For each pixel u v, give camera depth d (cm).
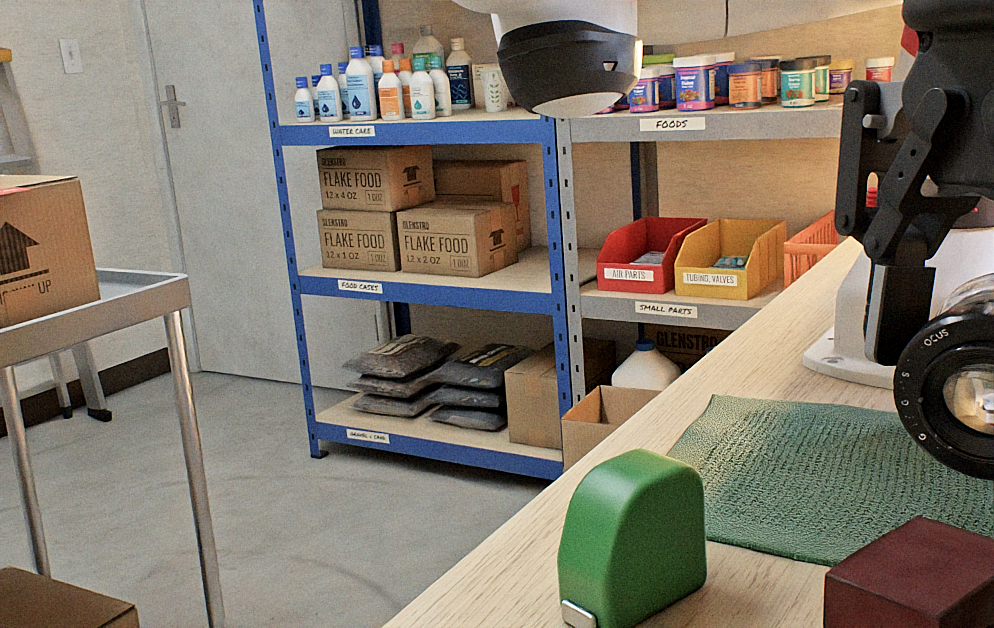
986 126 33.6
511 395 275.3
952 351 35.3
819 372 83.0
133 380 394.1
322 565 246.9
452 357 339.2
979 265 79.4
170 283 162.5
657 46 278.2
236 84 359.8
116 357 387.4
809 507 60.4
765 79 231.0
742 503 61.5
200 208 383.5
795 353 88.2
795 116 214.2
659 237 273.8
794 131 215.0
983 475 36.4
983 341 35.2
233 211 375.2
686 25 82.2
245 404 363.5
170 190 388.0
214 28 358.7
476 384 291.9
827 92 226.8
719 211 280.1
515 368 276.4
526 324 321.1
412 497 279.1
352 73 275.4
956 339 35.6
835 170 262.0
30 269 151.4
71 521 282.6
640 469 50.7
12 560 263.6
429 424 297.1
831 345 86.6
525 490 277.9
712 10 81.0
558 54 72.0
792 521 58.8
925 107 36.0
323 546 256.1
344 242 296.8
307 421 308.9
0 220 147.1
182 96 374.4
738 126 220.7
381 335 351.1
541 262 288.5
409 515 268.8
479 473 290.9
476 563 57.3
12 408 194.6
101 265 379.5
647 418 76.2
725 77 238.0
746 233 261.3
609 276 250.3
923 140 36.3
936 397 36.3
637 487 49.3
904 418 37.3
